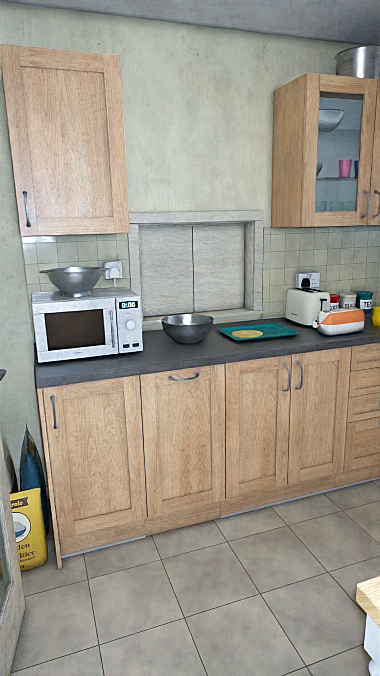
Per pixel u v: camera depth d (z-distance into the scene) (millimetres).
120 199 1968
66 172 1879
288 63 2406
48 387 1790
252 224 2552
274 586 1861
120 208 1976
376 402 2398
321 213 2314
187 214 2399
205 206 2434
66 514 1941
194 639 1634
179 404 2010
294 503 2405
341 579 1888
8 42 1971
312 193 2271
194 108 2297
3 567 1605
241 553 2052
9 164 2079
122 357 1991
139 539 2162
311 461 2341
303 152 2216
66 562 2026
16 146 1789
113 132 1896
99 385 1858
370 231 2814
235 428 2128
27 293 2233
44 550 2000
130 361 1929
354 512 2318
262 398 2150
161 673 1513
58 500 1914
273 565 1975
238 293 2726
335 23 2232
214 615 1731
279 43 2366
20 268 2196
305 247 2686
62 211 1908
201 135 2340
